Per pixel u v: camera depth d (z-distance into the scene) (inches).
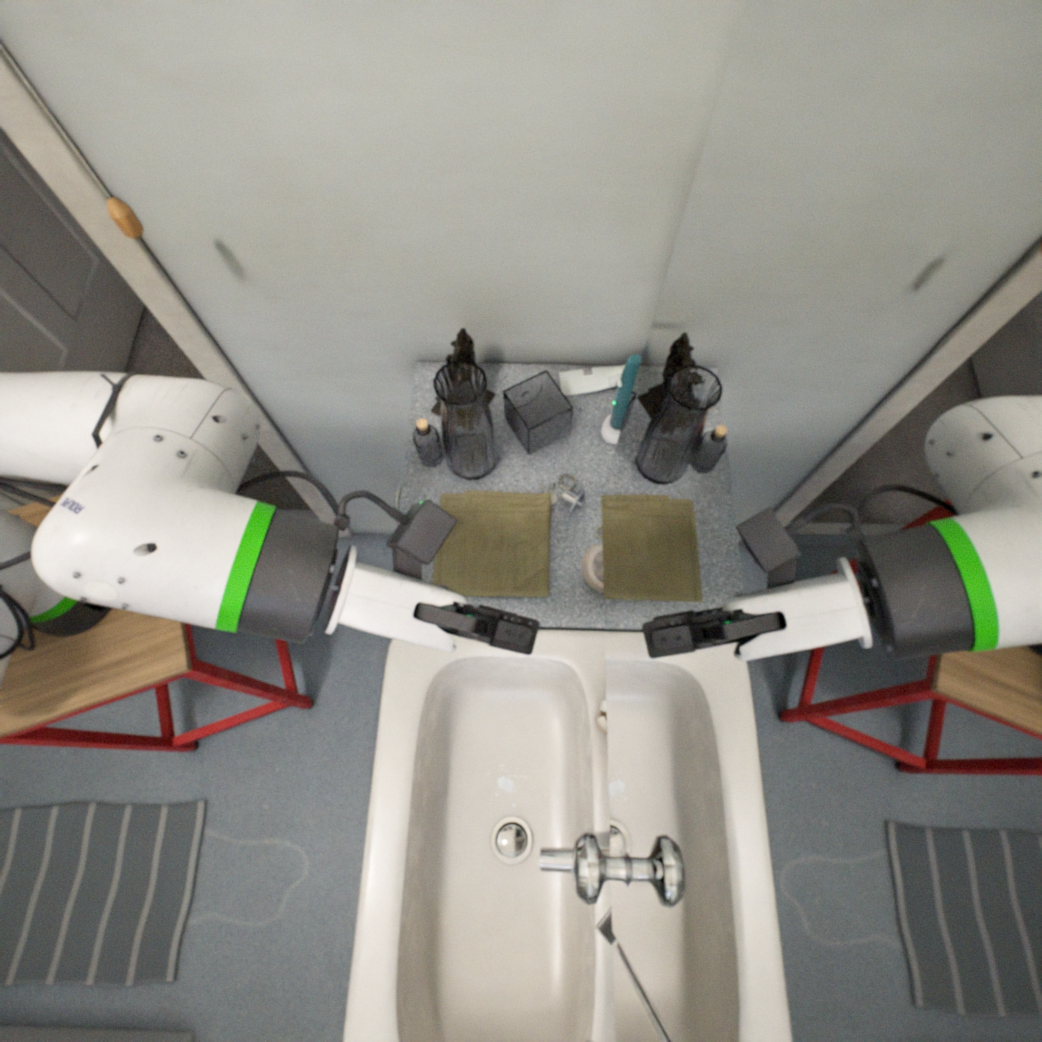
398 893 28.46
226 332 38.19
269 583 17.41
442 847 33.37
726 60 22.84
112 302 76.84
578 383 39.10
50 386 19.66
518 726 35.92
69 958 54.80
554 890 32.74
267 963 54.80
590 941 28.93
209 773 60.89
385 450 52.00
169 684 64.23
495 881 33.00
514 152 26.49
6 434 19.33
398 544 19.44
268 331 37.99
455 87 24.02
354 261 32.50
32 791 60.29
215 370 40.90
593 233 30.38
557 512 35.86
